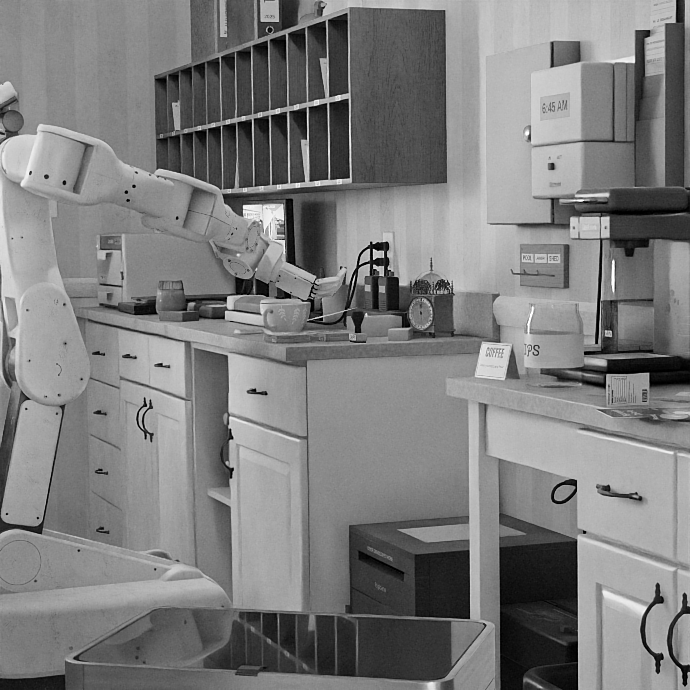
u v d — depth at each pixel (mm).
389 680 1551
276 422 3798
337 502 3700
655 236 2626
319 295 3990
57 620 3568
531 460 2663
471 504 2852
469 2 3883
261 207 4927
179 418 4576
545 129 3280
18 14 5553
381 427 3725
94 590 3704
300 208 5025
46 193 3497
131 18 5683
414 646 1678
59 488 5696
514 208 3557
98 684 1623
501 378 2788
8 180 3639
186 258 5383
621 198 2603
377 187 4403
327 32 4070
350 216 4643
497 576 2844
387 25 3960
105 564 3767
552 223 3419
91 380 5602
